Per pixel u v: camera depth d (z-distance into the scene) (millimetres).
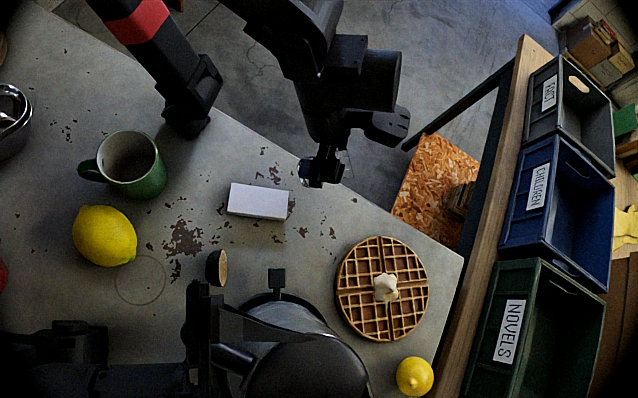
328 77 313
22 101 393
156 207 470
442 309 558
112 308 412
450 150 1567
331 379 264
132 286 429
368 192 1613
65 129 460
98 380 179
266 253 498
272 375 254
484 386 522
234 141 537
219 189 506
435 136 1565
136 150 454
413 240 582
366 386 283
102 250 375
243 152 536
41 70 472
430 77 1995
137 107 505
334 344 278
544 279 608
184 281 452
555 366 615
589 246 697
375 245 538
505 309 568
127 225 407
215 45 1608
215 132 532
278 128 1571
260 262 491
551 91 777
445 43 2148
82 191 444
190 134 508
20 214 407
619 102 2659
